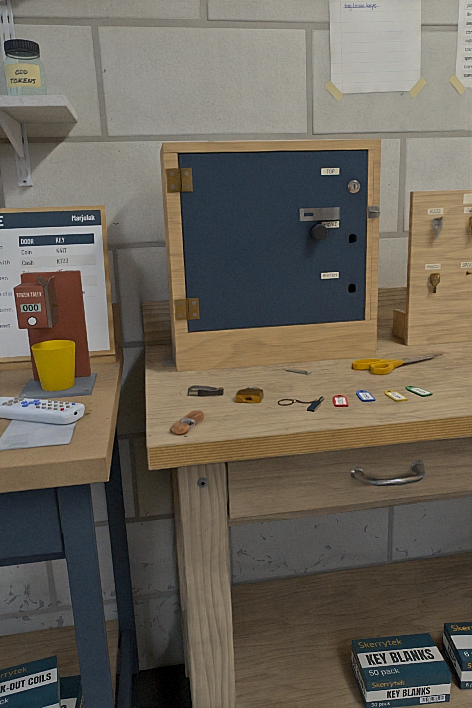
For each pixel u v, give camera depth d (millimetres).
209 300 1050
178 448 745
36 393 953
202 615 858
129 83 1179
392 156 1309
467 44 1276
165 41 1172
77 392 950
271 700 1143
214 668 885
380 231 1347
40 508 743
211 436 761
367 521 1530
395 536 1556
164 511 1420
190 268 1031
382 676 1106
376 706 1113
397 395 888
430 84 1284
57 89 1159
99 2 1135
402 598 1426
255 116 1237
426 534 1572
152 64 1178
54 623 1442
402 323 1267
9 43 1016
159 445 741
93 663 811
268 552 1499
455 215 1156
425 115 1299
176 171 986
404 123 1295
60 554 785
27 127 1166
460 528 1587
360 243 1074
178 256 1022
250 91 1223
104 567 1429
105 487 1348
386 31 1240
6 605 1409
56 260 1169
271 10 1192
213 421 815
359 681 1154
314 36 1219
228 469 809
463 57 1281
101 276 1179
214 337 1069
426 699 1119
